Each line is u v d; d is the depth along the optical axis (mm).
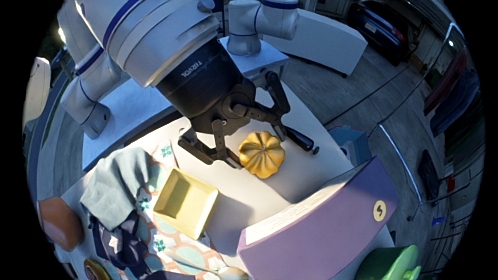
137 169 203
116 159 207
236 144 255
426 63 3156
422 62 3240
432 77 2588
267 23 512
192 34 75
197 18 69
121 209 156
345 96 1419
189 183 209
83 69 219
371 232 85
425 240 478
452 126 325
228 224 190
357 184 109
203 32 80
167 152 237
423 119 1501
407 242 582
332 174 235
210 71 102
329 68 1671
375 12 1690
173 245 161
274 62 687
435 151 1154
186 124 269
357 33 1180
